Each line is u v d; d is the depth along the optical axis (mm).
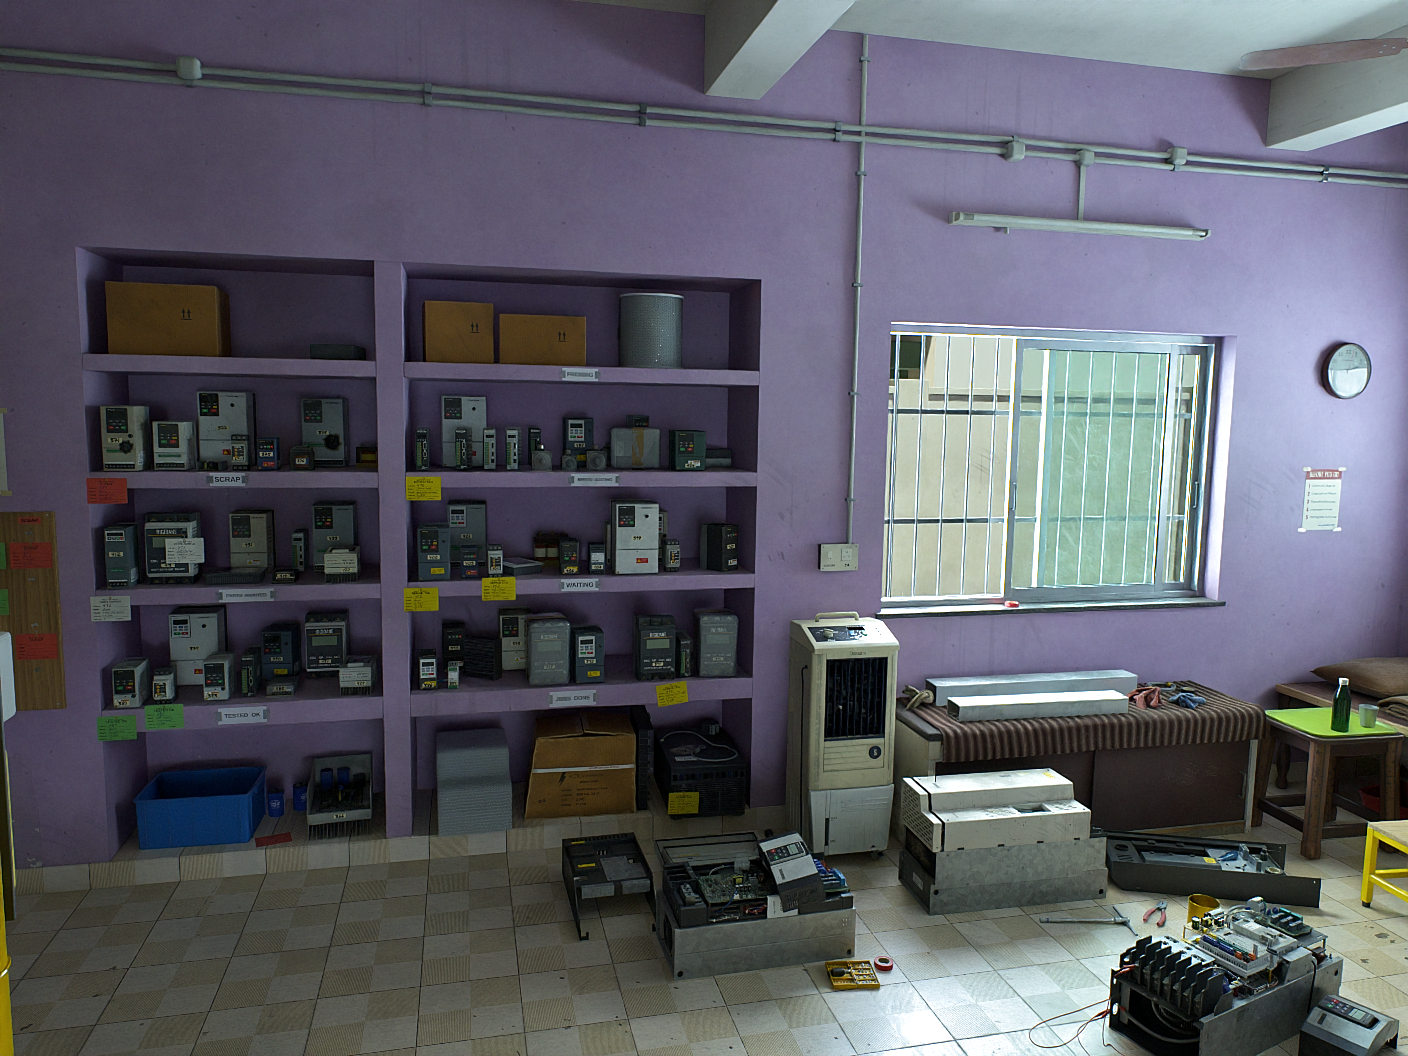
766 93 3973
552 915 3568
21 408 3477
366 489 4259
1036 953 3367
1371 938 3499
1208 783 4299
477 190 3755
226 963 3230
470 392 4315
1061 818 3677
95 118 3430
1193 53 4205
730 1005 3046
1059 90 4272
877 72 4072
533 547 4457
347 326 4166
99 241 3476
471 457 4075
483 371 3836
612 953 3326
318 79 3557
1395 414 4893
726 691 4224
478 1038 2867
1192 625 4750
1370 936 3513
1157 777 4232
